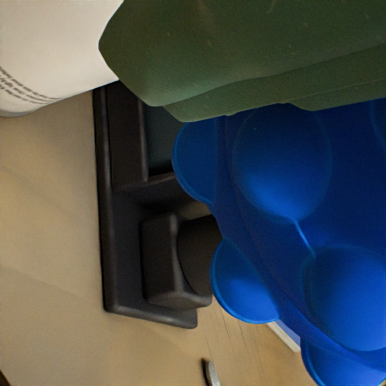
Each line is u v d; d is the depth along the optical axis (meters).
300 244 0.079
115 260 0.331
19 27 0.238
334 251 0.076
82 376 0.300
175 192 0.352
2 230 0.274
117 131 0.349
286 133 0.074
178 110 0.065
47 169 0.311
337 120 0.074
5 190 0.281
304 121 0.075
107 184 0.343
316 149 0.074
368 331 0.074
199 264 0.339
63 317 0.297
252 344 0.485
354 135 0.073
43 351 0.280
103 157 0.348
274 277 0.086
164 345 0.372
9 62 0.250
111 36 0.065
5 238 0.275
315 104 0.051
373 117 0.072
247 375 0.465
